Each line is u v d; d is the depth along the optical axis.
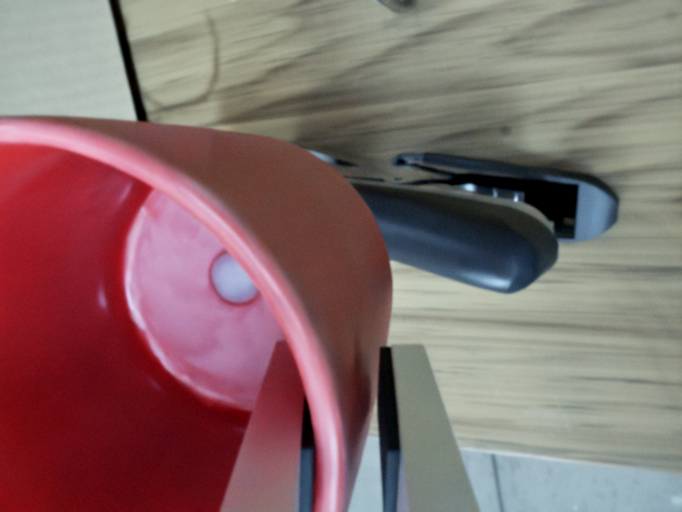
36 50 0.410
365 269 0.181
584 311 0.361
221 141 0.170
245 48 0.418
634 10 0.317
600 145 0.337
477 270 0.291
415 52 0.369
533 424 0.390
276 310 0.132
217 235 0.132
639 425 0.362
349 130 0.399
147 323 0.244
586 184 0.335
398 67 0.376
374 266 0.193
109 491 0.208
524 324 0.378
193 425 0.236
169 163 0.134
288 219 0.150
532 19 0.338
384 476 0.137
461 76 0.361
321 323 0.136
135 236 0.238
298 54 0.402
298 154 0.207
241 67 0.423
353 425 0.142
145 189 0.231
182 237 0.234
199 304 0.237
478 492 1.501
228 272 0.229
